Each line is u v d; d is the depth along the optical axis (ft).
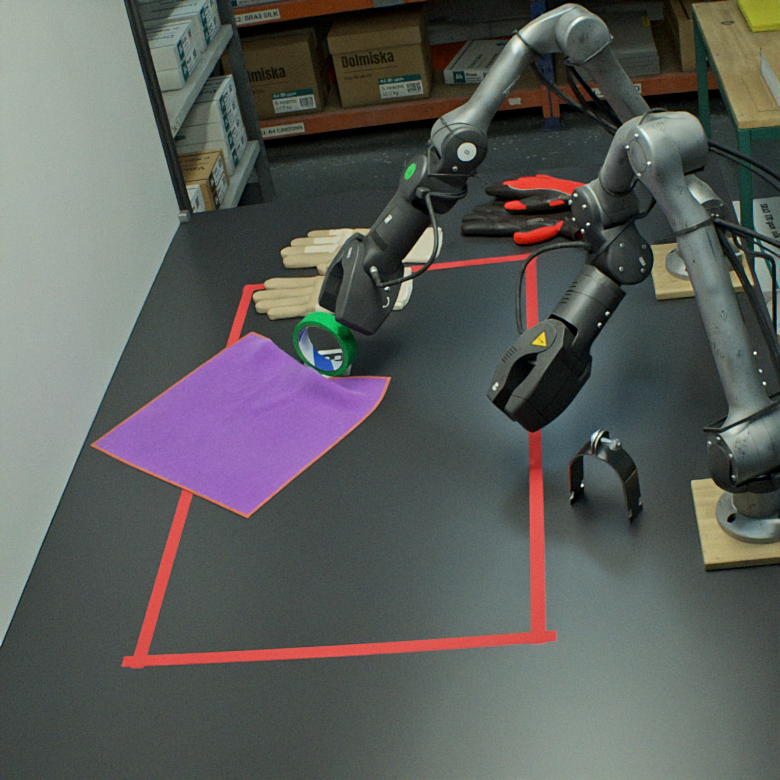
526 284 6.659
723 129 13.800
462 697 4.447
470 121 5.692
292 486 5.598
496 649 4.609
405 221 5.861
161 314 7.062
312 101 14.668
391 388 6.087
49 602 5.222
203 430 6.056
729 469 4.592
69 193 6.228
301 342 6.254
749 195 8.229
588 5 15.666
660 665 4.404
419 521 5.266
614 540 4.971
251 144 11.639
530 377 5.173
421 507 5.337
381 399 6.019
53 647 4.992
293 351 6.505
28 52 5.820
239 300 7.035
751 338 5.926
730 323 4.577
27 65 5.802
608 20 15.000
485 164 13.983
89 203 6.488
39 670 4.895
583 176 7.581
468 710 4.393
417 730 4.357
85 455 6.062
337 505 5.440
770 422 4.594
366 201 7.777
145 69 7.463
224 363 6.514
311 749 4.362
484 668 4.542
